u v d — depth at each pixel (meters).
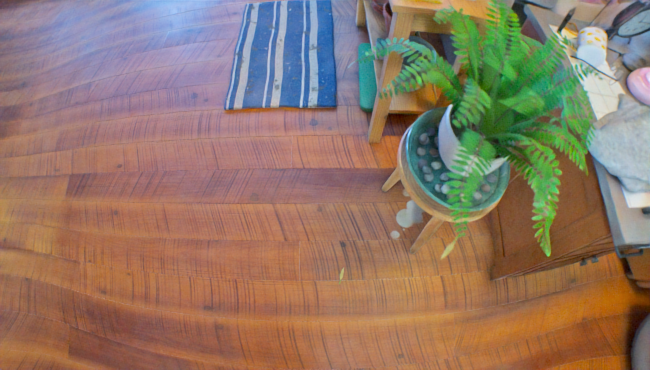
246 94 1.431
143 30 1.684
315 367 1.012
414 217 1.210
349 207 1.231
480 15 0.680
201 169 1.303
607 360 0.919
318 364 1.016
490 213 1.131
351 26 1.603
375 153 1.315
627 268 1.061
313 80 1.453
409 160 0.778
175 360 1.011
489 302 1.072
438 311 1.073
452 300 1.085
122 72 1.549
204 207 1.241
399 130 1.354
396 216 1.214
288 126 1.370
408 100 1.172
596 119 0.541
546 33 0.648
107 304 1.082
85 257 1.156
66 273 1.122
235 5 1.708
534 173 0.520
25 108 1.537
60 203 1.255
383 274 1.133
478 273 1.118
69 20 1.911
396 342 1.038
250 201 1.247
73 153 1.361
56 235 1.191
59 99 1.526
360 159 1.306
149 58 1.573
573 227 0.626
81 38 1.759
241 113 1.401
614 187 0.475
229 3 1.720
